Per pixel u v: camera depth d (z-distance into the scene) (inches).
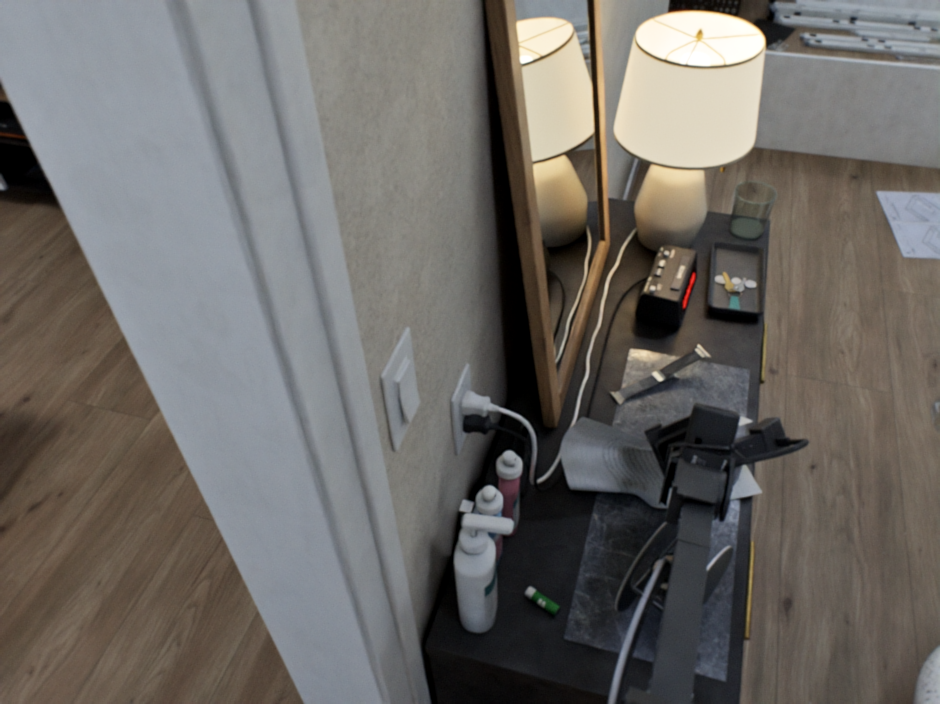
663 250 57.80
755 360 53.15
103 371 100.03
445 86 29.68
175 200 17.50
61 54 15.56
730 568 42.16
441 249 32.99
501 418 53.50
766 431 40.28
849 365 96.52
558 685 38.38
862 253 111.85
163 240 18.55
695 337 54.91
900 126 123.75
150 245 18.81
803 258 111.49
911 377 94.79
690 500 34.02
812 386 94.28
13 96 16.72
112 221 18.60
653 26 54.46
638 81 51.88
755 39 52.60
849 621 73.40
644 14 97.73
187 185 17.07
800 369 96.32
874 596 75.07
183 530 82.84
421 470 36.27
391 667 36.12
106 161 17.27
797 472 85.51
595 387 51.63
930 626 72.80
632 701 23.54
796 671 70.27
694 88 49.67
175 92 15.40
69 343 103.95
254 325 19.80
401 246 28.21
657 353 53.78
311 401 22.33
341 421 24.79
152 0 14.11
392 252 27.44
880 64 118.31
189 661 72.75
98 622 75.79
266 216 18.09
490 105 36.30
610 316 56.73
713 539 43.44
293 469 24.21
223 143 16.21
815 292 106.27
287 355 20.60
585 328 55.93
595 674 38.47
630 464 47.09
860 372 95.64
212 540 81.86
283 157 18.35
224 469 25.49
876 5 168.90
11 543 82.40
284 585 30.61
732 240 62.58
